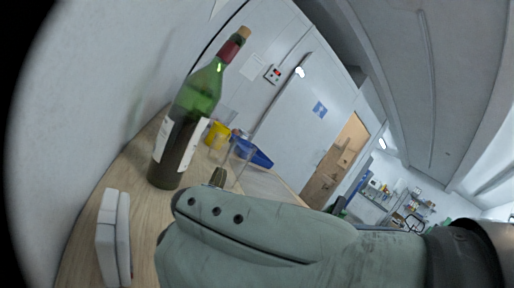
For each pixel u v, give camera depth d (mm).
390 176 5597
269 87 1350
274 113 1438
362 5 1135
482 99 1064
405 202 4965
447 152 2637
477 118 1338
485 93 971
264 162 795
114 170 163
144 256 116
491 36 474
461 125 1713
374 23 1298
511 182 1407
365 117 2569
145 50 121
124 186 162
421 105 2117
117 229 70
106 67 63
